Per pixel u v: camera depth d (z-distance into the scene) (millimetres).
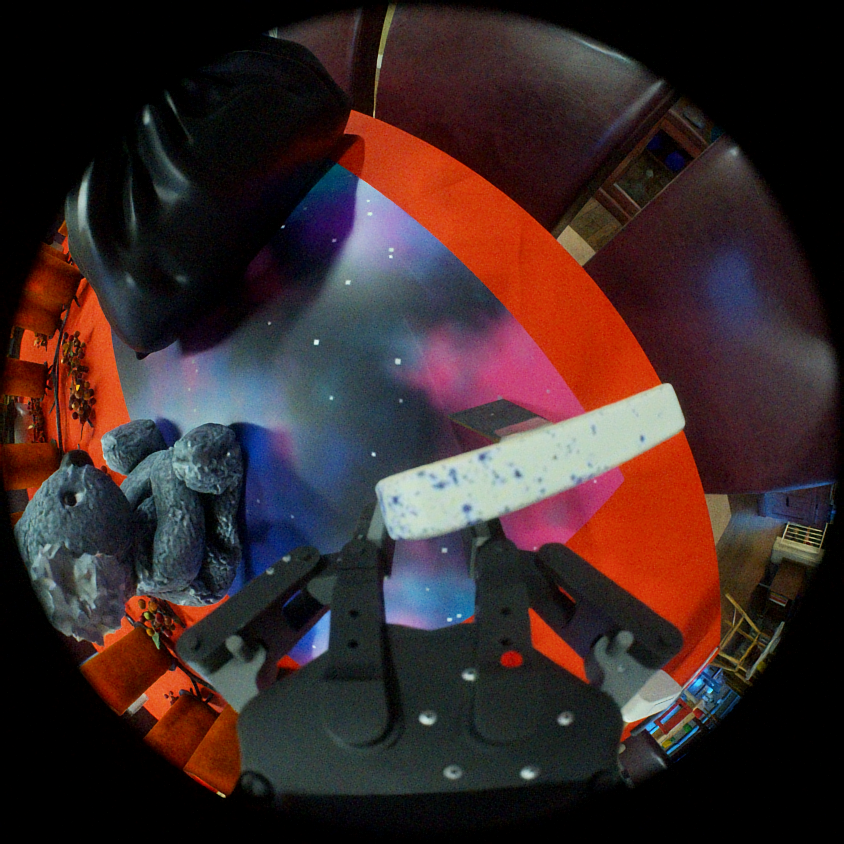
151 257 101
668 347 219
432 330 204
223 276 172
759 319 100
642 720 199
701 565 206
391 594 199
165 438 197
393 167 207
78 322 195
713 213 87
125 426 153
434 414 202
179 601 136
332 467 200
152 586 97
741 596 995
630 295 227
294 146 131
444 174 208
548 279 207
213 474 149
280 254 203
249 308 201
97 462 193
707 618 205
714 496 987
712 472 234
